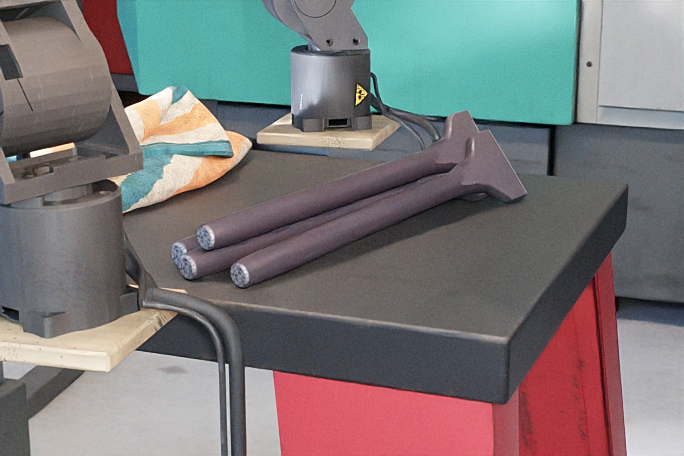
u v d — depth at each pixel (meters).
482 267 0.728
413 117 1.024
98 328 0.611
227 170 0.921
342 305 0.669
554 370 0.973
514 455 0.684
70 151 0.643
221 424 0.625
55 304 0.601
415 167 0.817
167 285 0.700
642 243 2.325
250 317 0.671
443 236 0.785
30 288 0.599
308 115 1.021
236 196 0.874
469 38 2.292
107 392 2.094
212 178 0.895
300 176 0.926
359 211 0.760
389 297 0.681
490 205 0.851
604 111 2.270
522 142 2.336
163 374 2.164
